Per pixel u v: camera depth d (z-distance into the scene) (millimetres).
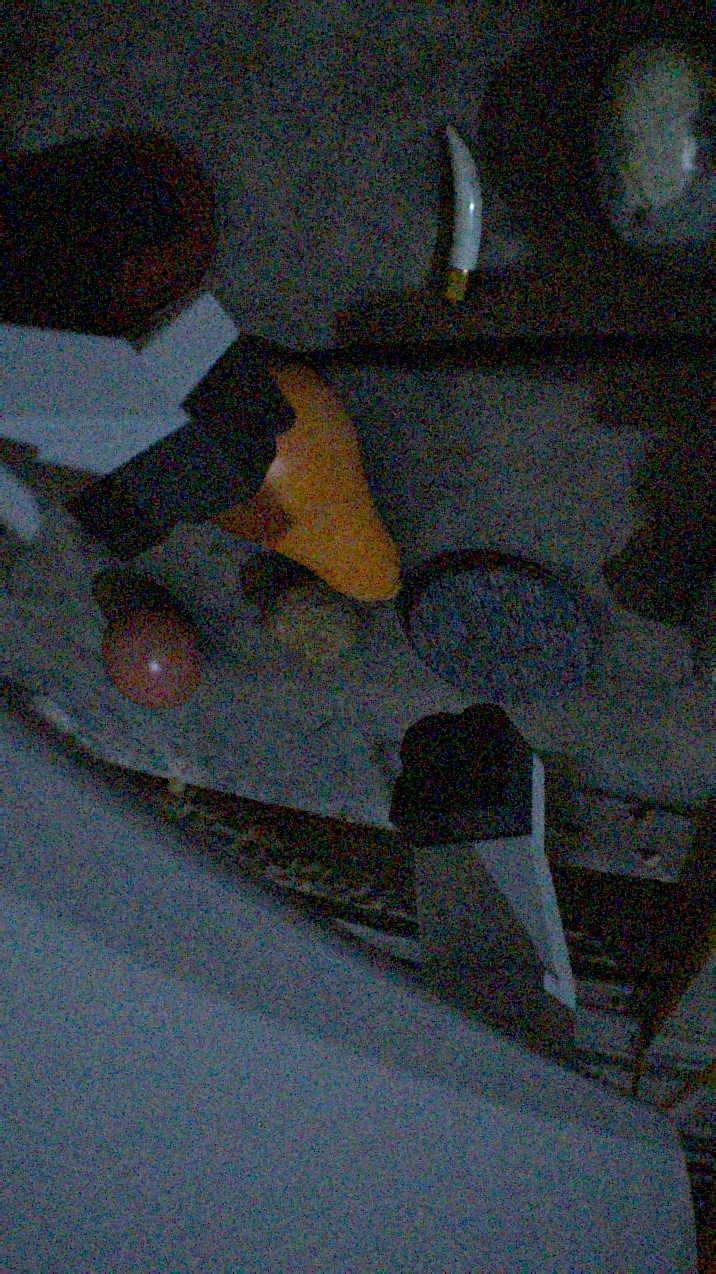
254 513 218
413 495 269
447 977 80
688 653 277
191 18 161
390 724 393
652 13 128
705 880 1845
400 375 233
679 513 232
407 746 97
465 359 223
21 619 465
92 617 426
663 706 305
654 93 113
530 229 182
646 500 234
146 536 57
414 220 192
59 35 172
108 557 372
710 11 122
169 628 350
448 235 192
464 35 147
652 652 284
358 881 3276
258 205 203
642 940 2770
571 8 134
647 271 179
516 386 221
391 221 194
